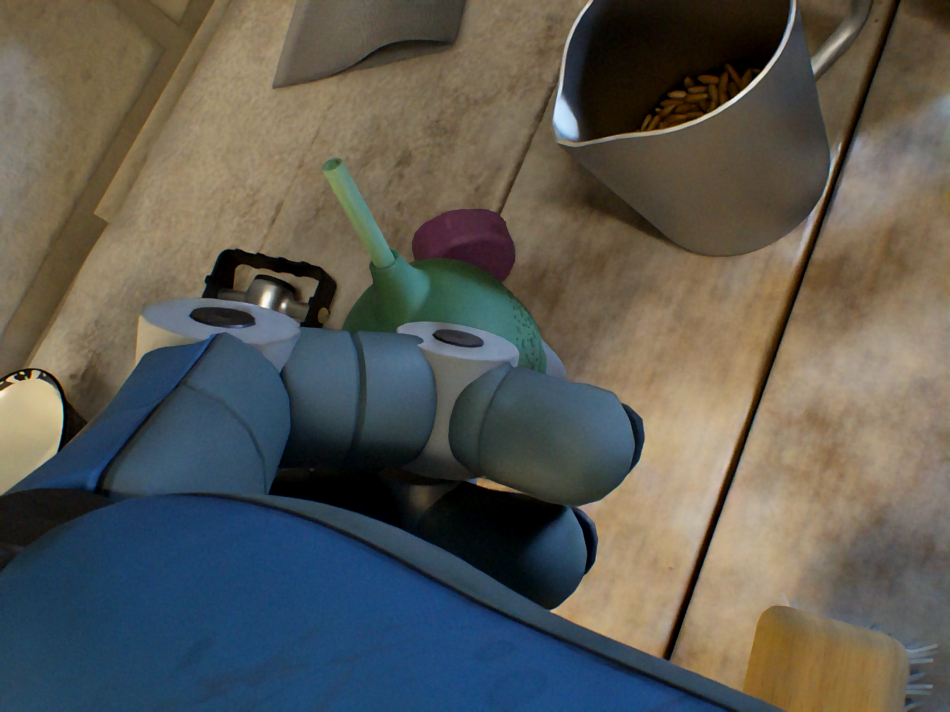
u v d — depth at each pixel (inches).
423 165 19.29
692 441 13.91
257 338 5.50
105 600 2.42
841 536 12.33
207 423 4.15
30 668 2.34
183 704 2.17
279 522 2.67
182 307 5.84
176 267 22.13
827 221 14.26
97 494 3.27
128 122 24.77
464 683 2.19
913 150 14.01
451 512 6.70
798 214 14.04
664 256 15.46
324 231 20.02
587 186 16.88
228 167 22.77
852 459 12.66
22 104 22.28
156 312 5.62
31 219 23.07
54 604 2.46
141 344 5.52
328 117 21.51
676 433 14.09
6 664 2.38
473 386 6.15
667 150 11.95
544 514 6.59
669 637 13.02
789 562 12.53
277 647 2.25
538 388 6.04
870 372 13.00
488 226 15.76
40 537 2.80
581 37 13.30
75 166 23.72
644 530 13.73
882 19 15.23
